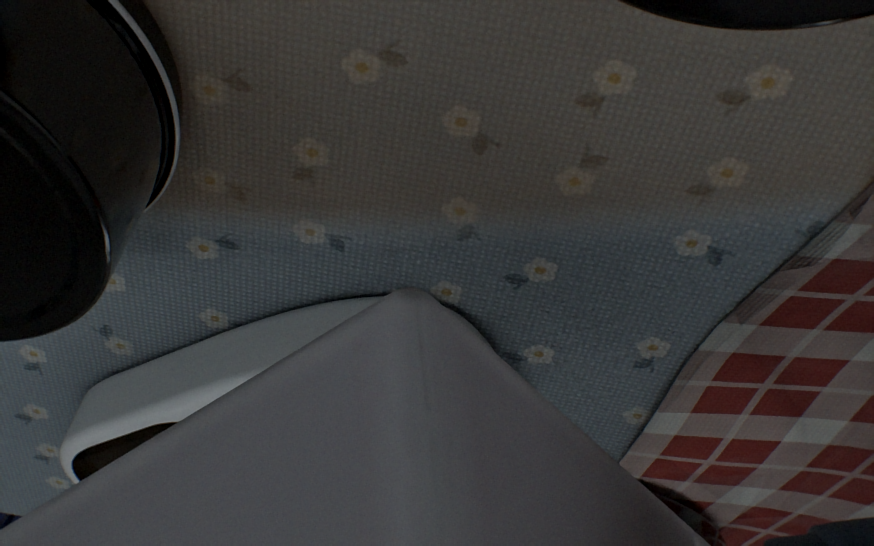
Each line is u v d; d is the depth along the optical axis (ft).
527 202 0.670
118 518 0.230
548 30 0.569
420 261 0.728
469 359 0.213
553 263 0.710
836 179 0.620
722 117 0.597
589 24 0.563
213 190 0.703
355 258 0.736
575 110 0.608
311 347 0.222
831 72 0.565
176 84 0.622
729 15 0.390
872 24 0.540
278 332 0.765
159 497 0.225
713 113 0.596
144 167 0.585
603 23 0.561
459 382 0.202
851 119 0.586
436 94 0.614
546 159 0.640
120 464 0.244
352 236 0.718
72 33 0.529
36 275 0.578
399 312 0.208
